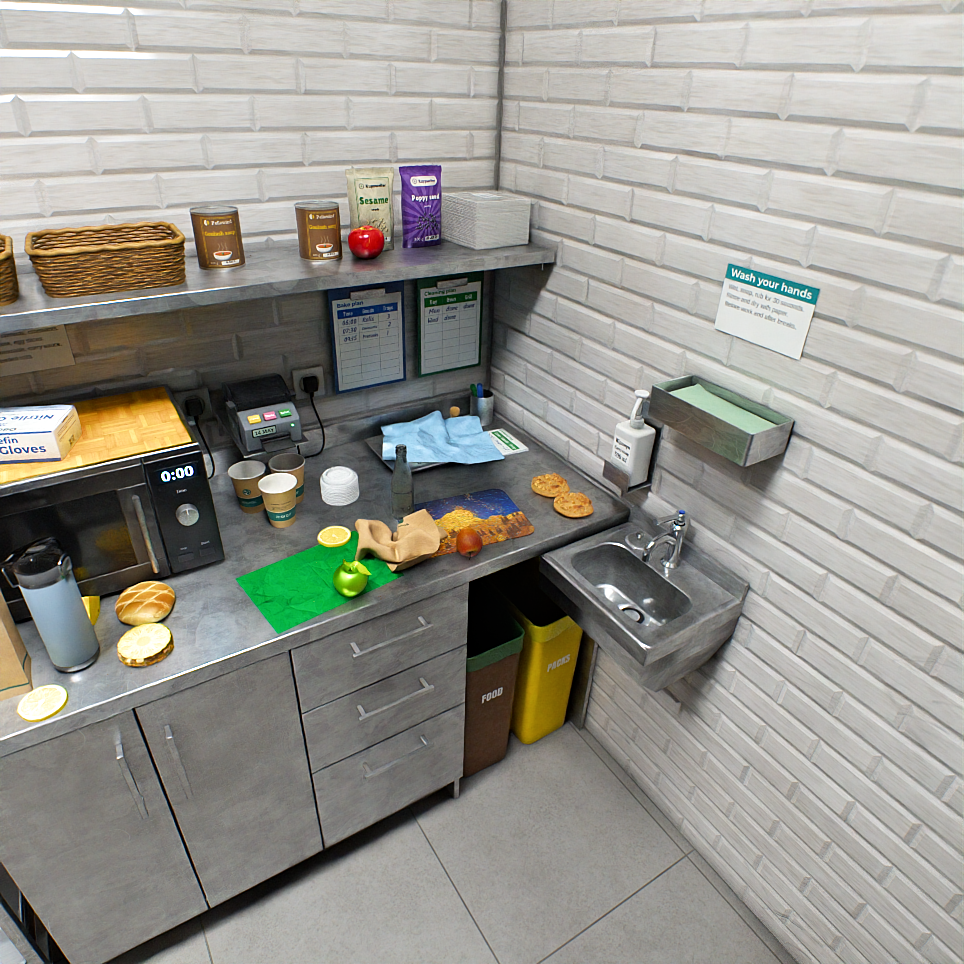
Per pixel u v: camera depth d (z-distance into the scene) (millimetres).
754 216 1201
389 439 1855
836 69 1014
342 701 1456
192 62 1339
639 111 1361
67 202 1332
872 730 1259
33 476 1198
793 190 1123
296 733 1425
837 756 1348
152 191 1405
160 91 1332
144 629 1248
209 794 1369
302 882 1735
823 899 1472
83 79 1255
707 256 1309
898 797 1245
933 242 962
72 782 1170
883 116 973
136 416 1417
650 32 1284
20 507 1171
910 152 955
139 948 1580
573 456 1861
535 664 1915
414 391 2012
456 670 1627
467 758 1964
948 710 1119
